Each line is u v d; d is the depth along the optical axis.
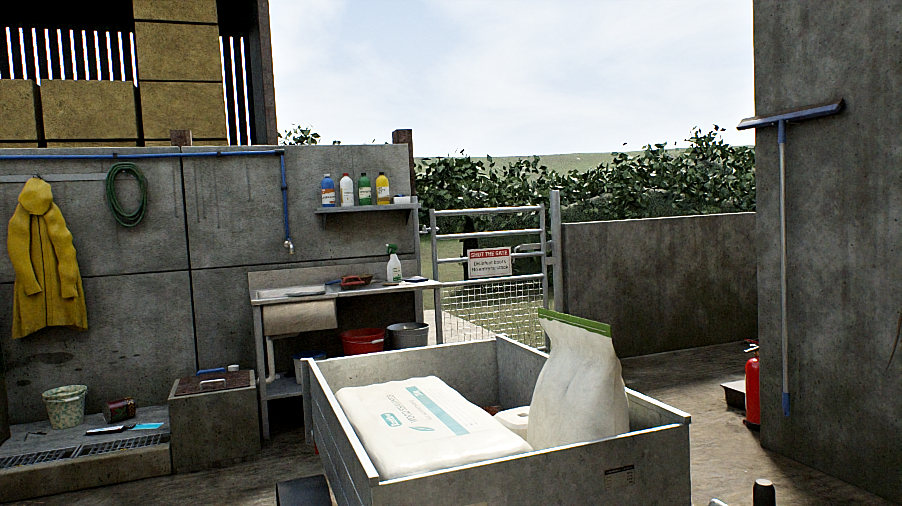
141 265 3.899
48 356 3.751
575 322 1.726
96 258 3.813
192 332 4.016
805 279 2.861
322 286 4.162
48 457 3.189
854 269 2.630
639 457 1.530
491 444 1.536
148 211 3.898
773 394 3.083
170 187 3.934
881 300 2.528
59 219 3.635
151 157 3.861
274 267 4.171
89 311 3.813
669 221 5.230
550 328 1.870
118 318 3.868
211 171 4.009
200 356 4.041
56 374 3.769
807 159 2.807
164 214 3.929
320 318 3.759
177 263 3.968
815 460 2.879
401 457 1.474
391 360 2.566
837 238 2.694
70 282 3.660
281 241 4.176
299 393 3.691
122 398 3.696
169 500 2.908
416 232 4.514
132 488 3.063
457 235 4.645
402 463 1.440
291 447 3.507
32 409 3.735
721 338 5.475
